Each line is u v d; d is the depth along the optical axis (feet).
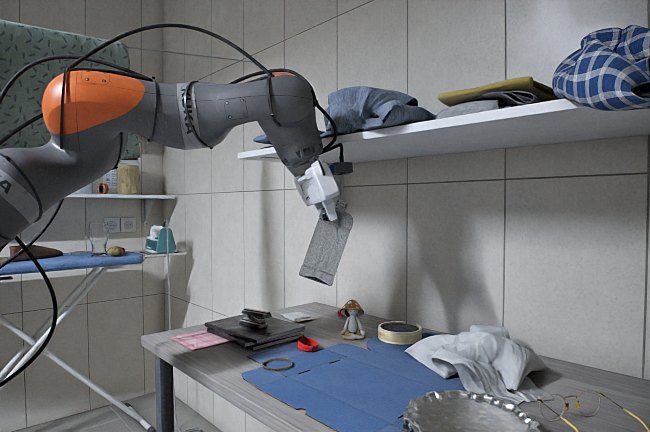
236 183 6.608
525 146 3.438
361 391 2.686
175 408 7.155
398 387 2.745
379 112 2.865
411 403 2.332
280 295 5.844
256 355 3.341
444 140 3.148
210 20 7.131
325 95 5.129
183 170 7.944
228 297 6.844
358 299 4.798
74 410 7.586
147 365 8.480
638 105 1.676
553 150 3.283
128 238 8.195
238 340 3.546
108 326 7.970
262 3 6.040
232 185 6.694
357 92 3.488
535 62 3.365
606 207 3.028
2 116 3.455
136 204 8.286
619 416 2.341
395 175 4.394
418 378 2.889
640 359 2.887
